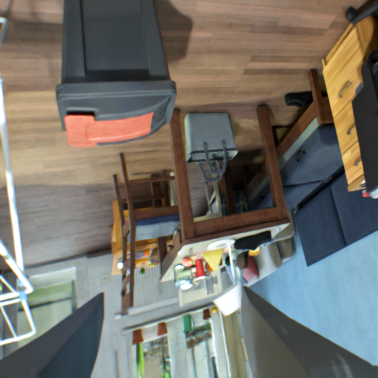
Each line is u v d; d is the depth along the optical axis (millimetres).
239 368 5350
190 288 5486
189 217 2561
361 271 3446
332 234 3587
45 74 2074
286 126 3550
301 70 2791
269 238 2831
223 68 2495
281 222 2817
